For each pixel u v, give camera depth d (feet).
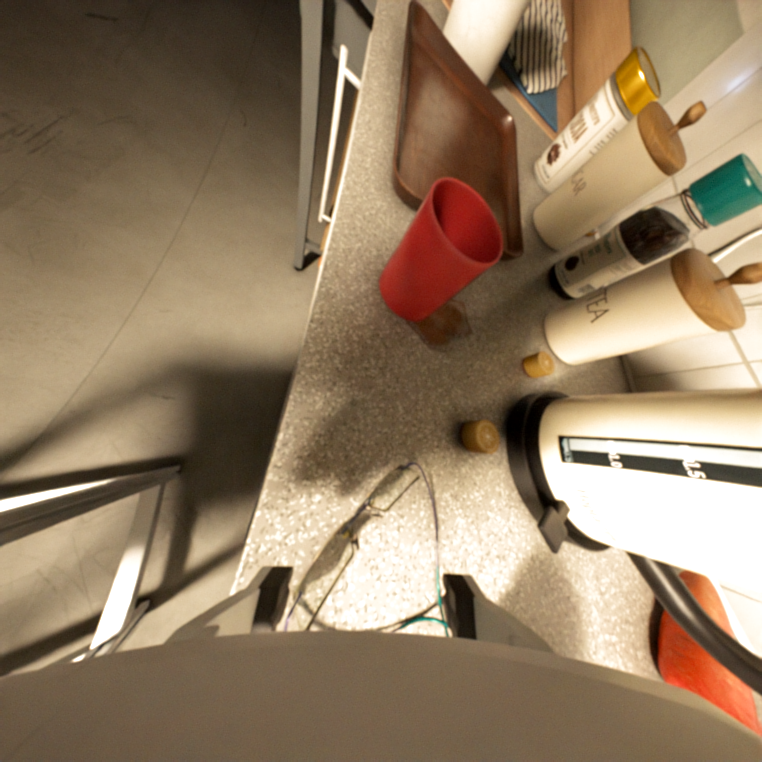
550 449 0.799
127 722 0.186
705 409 0.623
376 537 0.607
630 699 0.224
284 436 0.571
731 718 0.238
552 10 2.475
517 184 1.395
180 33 4.150
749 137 1.497
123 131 3.405
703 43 1.861
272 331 3.507
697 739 0.214
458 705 0.192
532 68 2.072
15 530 1.188
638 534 0.671
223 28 4.539
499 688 0.207
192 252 3.327
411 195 0.950
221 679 0.200
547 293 1.392
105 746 0.178
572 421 0.791
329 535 0.561
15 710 0.203
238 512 2.801
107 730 0.184
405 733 0.176
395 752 0.168
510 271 1.274
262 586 0.330
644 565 0.767
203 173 3.700
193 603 2.518
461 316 0.998
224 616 0.290
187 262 3.266
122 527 2.443
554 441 0.797
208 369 3.030
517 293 1.249
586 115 1.486
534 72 2.080
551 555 0.858
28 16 3.361
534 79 2.060
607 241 1.224
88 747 0.179
